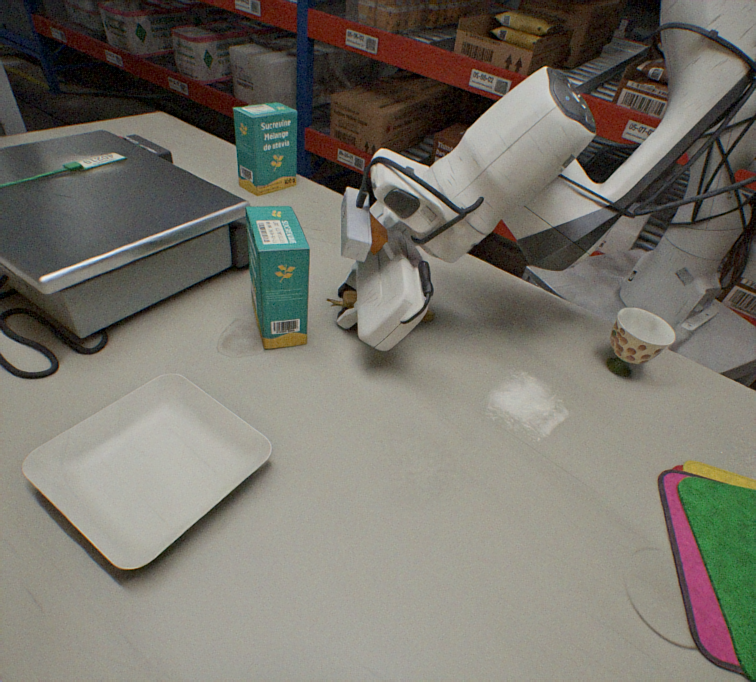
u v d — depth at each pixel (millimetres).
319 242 682
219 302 545
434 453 438
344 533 366
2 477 351
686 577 383
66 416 399
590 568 379
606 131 1508
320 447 422
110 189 496
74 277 395
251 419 431
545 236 478
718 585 374
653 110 1429
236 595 320
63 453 360
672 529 416
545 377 546
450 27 2098
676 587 379
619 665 328
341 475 404
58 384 422
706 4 384
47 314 484
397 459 426
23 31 3251
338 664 300
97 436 378
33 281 378
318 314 560
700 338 880
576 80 1727
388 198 415
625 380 567
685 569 388
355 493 394
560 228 467
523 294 672
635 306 903
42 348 442
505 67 1596
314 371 490
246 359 486
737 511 433
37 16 2896
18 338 447
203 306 535
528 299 664
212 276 576
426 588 346
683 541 407
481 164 398
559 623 343
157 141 849
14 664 271
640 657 335
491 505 407
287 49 2285
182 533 320
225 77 2550
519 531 393
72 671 274
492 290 665
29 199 455
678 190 2352
